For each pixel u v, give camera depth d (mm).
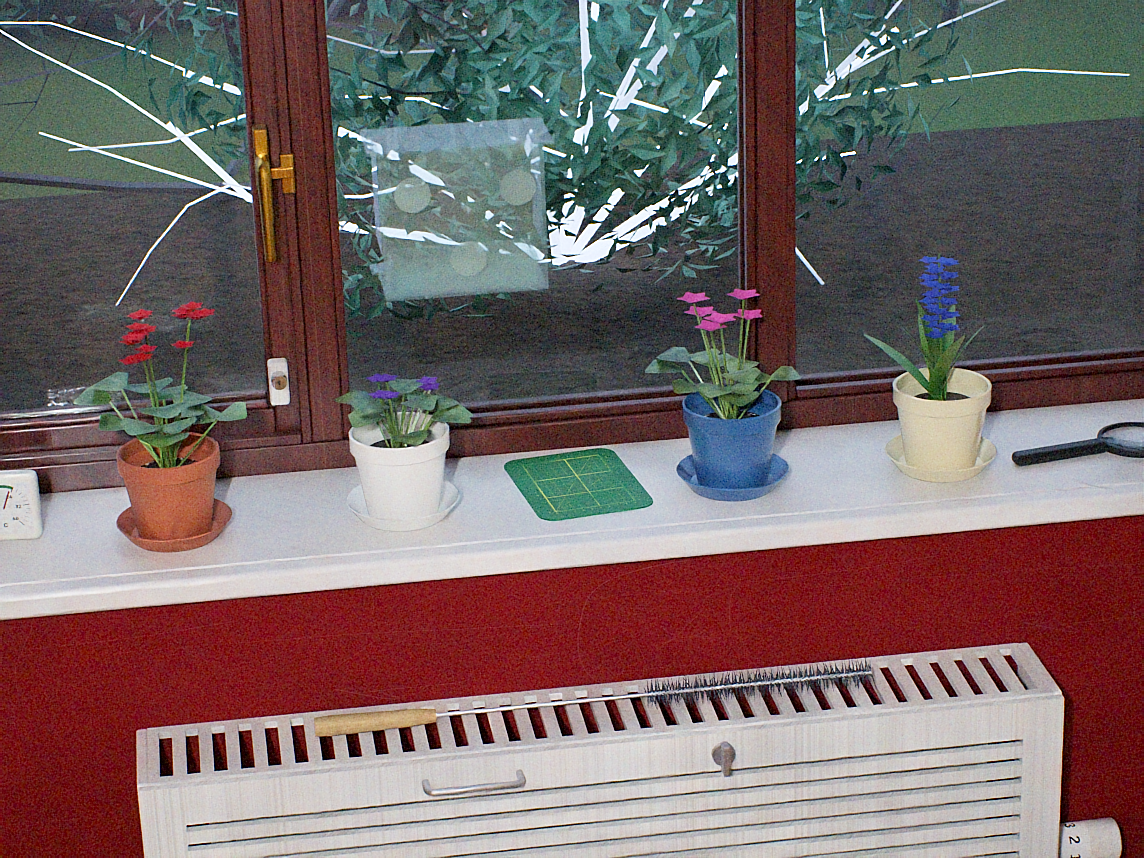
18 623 2919
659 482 3100
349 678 3002
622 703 3005
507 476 3129
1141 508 3039
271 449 3148
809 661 3082
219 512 3028
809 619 3062
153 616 2940
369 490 2995
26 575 2919
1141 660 3148
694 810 2970
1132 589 3112
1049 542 3073
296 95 3001
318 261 3074
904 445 3098
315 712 3007
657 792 2955
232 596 2911
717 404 3099
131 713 2978
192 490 2943
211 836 2892
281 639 2973
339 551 2951
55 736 2974
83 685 2957
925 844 3042
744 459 3027
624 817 2960
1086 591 3103
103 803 3012
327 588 2925
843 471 3113
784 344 3197
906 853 3031
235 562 2933
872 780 2990
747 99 3090
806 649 3076
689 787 2958
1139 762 3198
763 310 3178
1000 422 3235
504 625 3007
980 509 3010
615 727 3075
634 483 3093
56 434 3122
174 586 2896
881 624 3079
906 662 3085
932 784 3004
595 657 3039
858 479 3090
